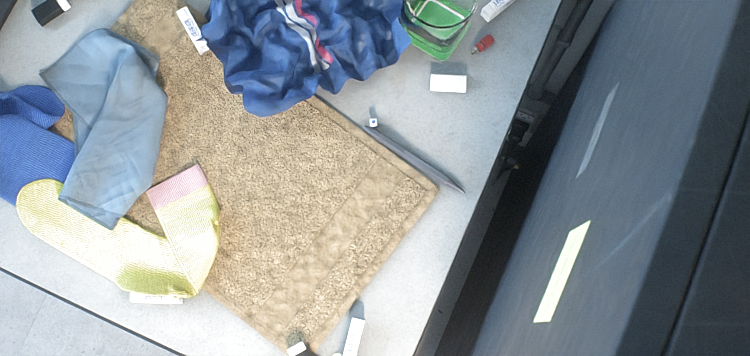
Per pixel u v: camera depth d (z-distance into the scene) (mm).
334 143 1022
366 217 1004
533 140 1533
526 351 599
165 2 1061
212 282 989
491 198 1930
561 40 1247
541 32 1055
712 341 367
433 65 1046
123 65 1013
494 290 1048
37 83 1045
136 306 988
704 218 378
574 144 853
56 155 1017
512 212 1304
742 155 384
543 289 647
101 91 1034
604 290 434
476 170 1019
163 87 1037
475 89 1040
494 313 930
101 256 995
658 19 631
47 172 1014
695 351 366
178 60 1045
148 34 1052
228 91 1036
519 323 698
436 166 1020
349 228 1002
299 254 995
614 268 432
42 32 1059
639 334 368
